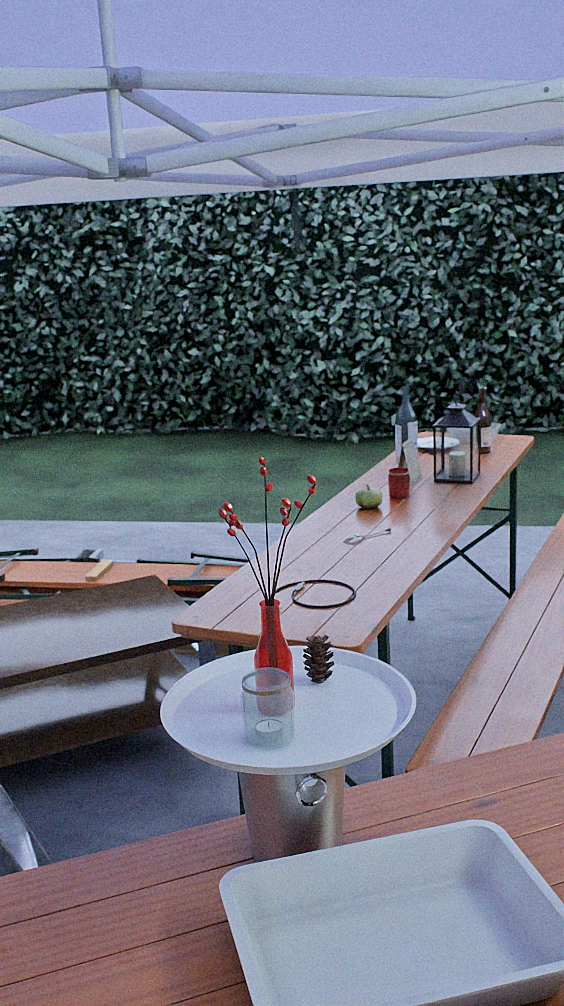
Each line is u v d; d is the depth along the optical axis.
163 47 3.530
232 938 1.380
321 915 1.409
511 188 7.355
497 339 7.586
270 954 1.341
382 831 1.597
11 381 8.333
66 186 4.457
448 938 1.351
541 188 7.345
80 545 5.591
